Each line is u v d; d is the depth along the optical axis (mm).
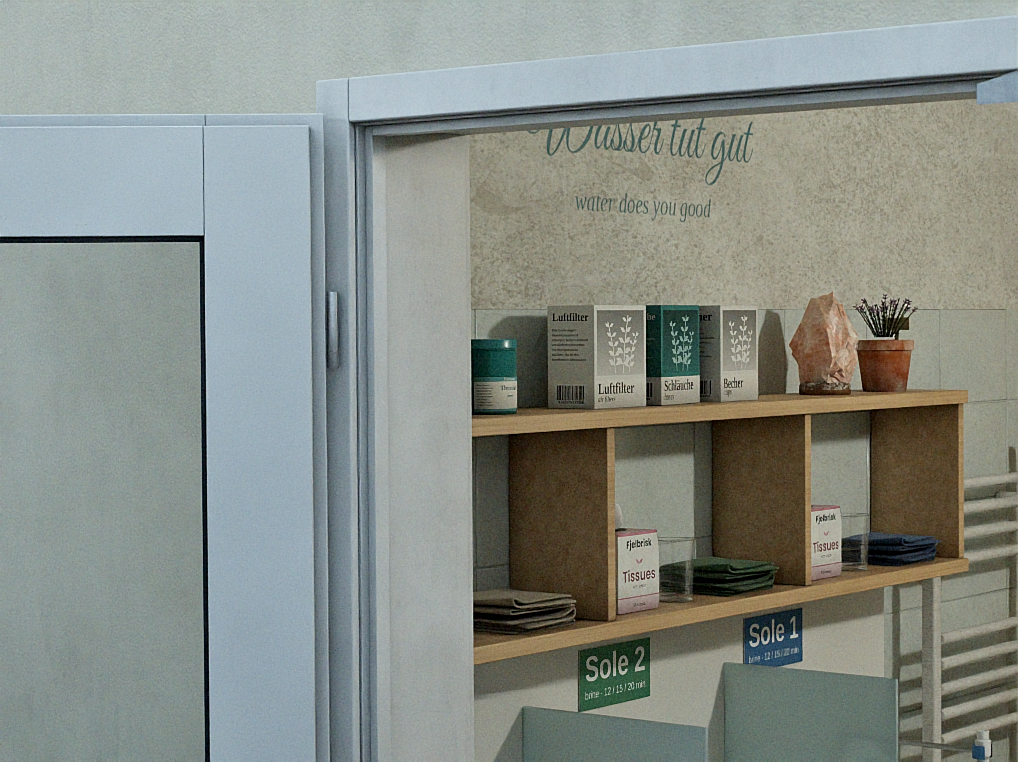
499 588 3596
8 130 2702
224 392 2718
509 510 3665
